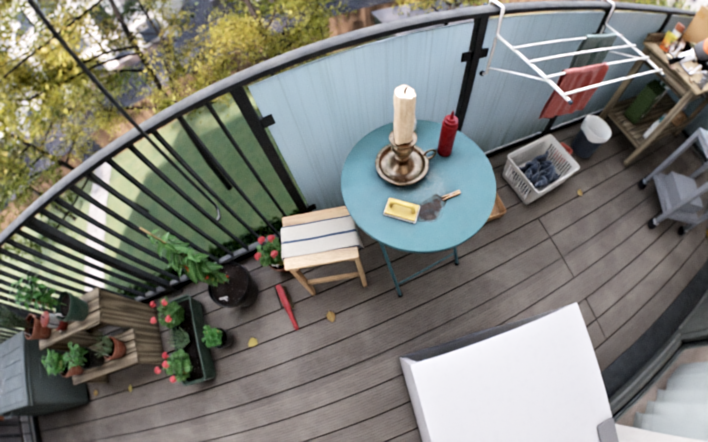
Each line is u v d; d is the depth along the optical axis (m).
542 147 1.759
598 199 1.660
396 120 0.791
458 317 1.472
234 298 1.419
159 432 1.301
